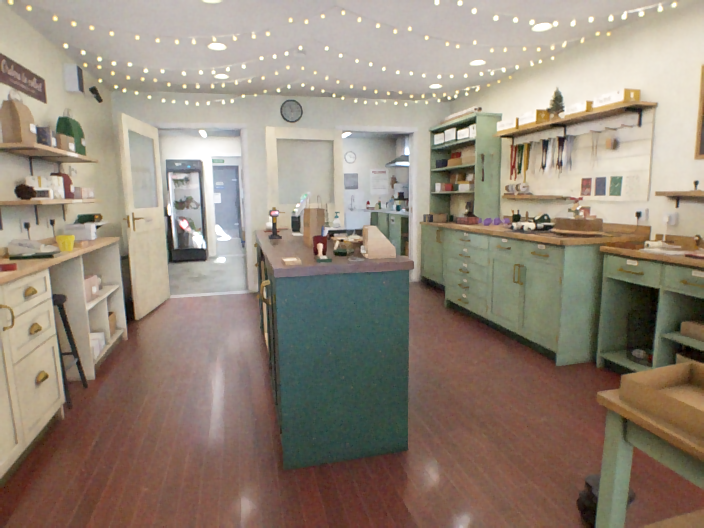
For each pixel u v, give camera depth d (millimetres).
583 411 2390
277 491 1786
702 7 2585
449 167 5301
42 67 3121
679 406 739
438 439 2152
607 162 3348
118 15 2850
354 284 1880
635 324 2930
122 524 1602
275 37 3342
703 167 2652
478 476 1859
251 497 1751
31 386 2034
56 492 1779
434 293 5334
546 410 2413
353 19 3022
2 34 2571
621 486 876
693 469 718
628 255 2659
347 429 1971
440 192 5576
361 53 3764
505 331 3711
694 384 901
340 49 3651
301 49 3618
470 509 1661
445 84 4879
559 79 3825
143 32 3163
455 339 3636
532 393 2624
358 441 1994
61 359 2495
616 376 2833
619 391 889
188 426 2309
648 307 3013
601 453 1996
